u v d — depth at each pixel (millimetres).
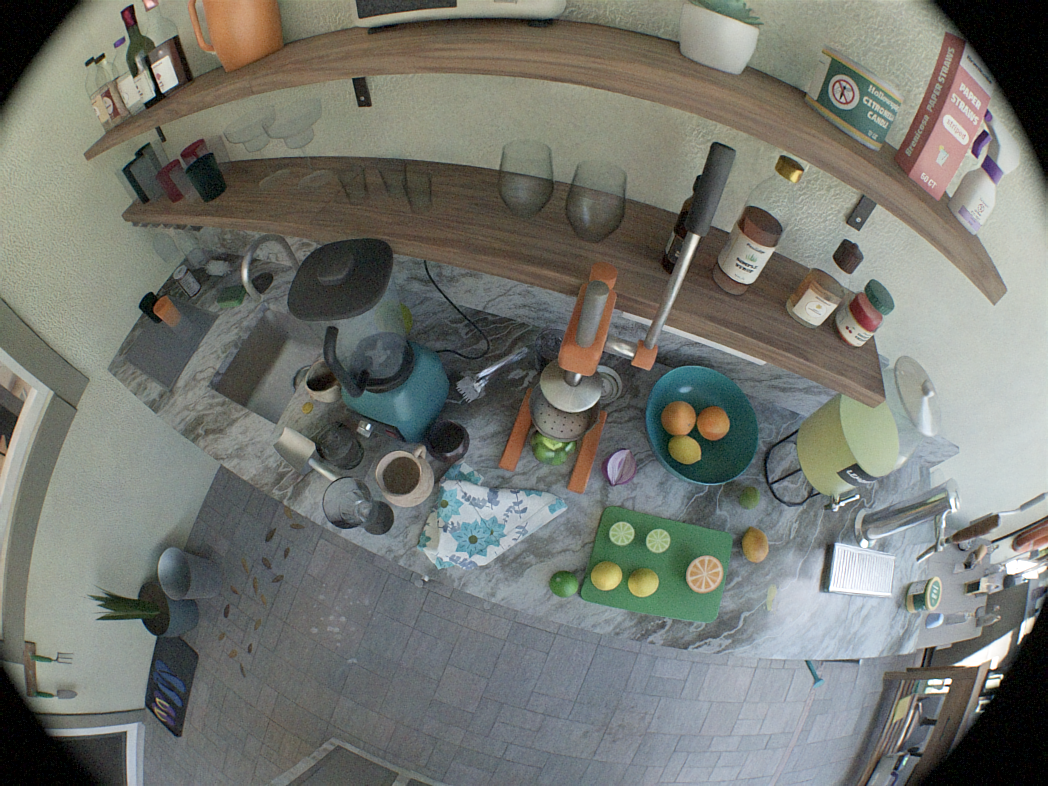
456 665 1312
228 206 621
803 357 434
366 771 906
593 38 274
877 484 724
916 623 496
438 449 798
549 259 504
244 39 312
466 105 518
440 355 917
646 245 522
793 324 460
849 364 429
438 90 502
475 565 682
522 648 1350
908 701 705
